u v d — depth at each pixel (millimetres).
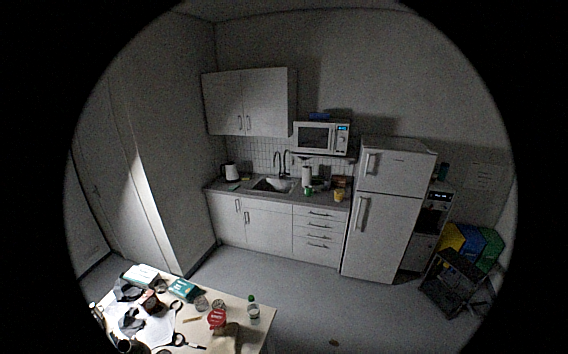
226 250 2560
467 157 1789
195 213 2138
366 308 1833
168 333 947
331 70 1810
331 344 1547
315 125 1703
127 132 1339
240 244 2584
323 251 2152
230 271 2253
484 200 1909
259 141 2358
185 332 964
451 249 1767
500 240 1778
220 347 896
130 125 1299
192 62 1735
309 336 1614
